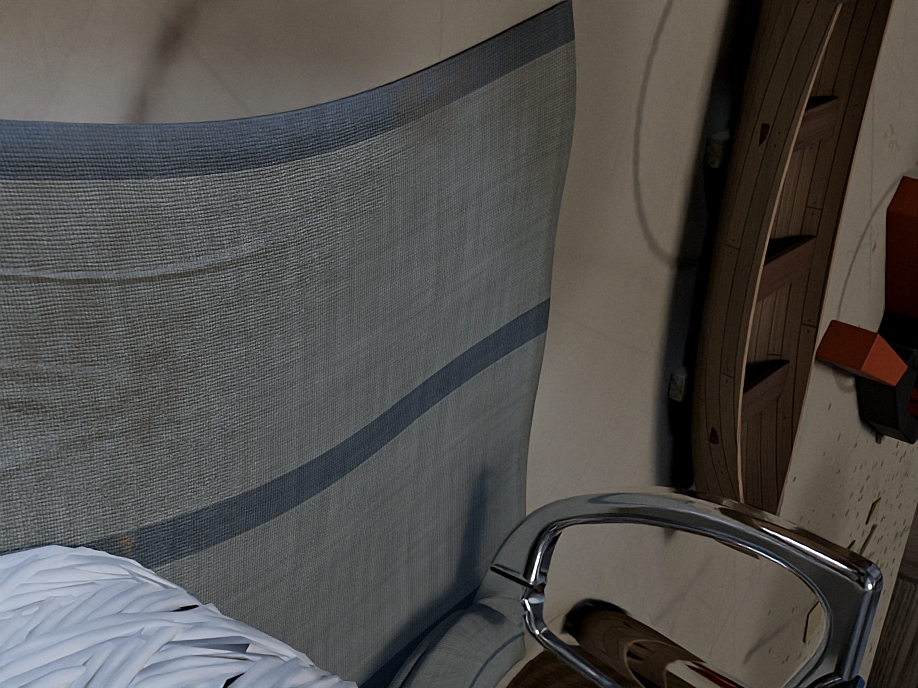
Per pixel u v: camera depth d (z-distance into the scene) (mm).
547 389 256
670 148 268
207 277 173
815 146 297
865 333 369
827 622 207
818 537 210
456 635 232
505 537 256
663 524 220
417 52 196
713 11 265
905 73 364
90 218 154
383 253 201
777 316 313
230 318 179
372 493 217
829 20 256
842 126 293
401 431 219
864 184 363
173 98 162
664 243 278
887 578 512
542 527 232
